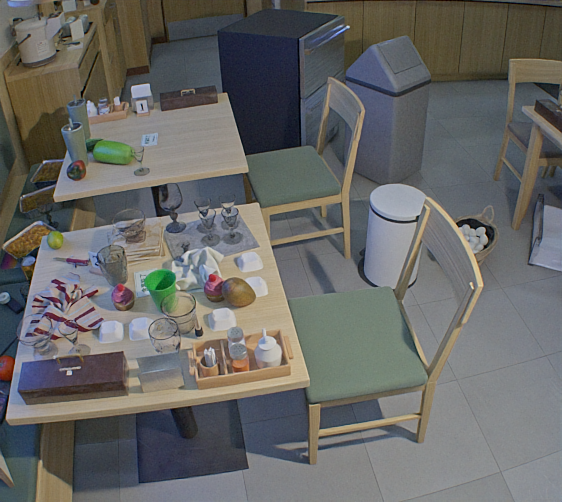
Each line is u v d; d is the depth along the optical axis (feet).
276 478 5.838
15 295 6.221
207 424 6.395
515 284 8.133
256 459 6.045
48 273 5.139
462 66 14.376
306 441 6.216
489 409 6.377
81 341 4.426
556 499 5.265
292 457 6.050
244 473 5.900
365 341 5.533
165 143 7.146
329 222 9.572
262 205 7.643
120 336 4.439
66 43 10.057
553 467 5.604
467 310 4.580
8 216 7.959
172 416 6.492
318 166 8.278
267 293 4.818
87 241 5.522
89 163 6.852
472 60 14.296
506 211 9.678
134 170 6.624
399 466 5.867
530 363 6.889
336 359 5.367
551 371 6.743
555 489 5.369
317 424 5.370
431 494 5.542
